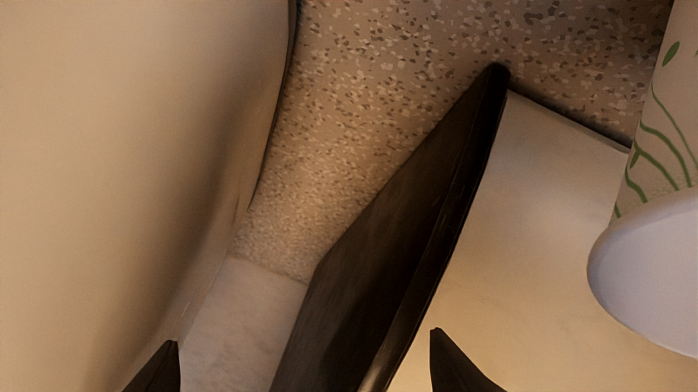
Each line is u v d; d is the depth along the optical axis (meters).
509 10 0.227
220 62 0.198
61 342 0.159
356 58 0.273
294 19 0.250
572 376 0.240
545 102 0.261
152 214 0.182
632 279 0.157
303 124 0.328
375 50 0.266
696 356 0.158
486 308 0.234
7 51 0.163
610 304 0.150
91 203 0.164
